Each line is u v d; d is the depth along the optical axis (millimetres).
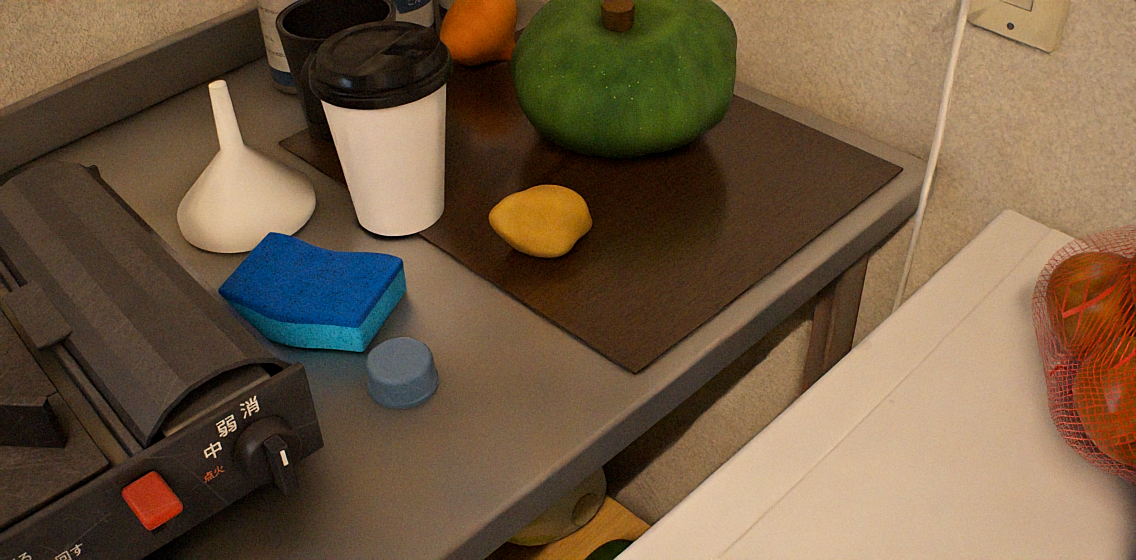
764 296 668
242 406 507
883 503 538
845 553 515
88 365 523
